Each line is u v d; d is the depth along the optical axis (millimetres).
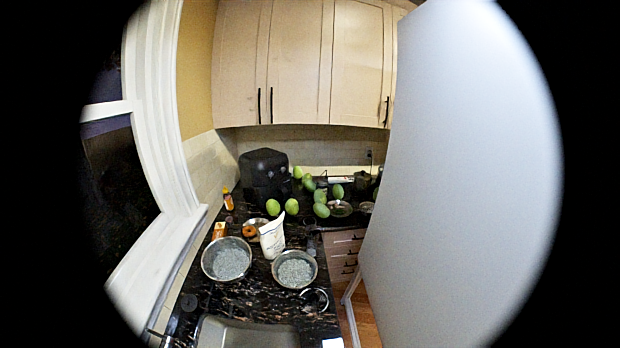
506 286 67
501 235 102
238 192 1026
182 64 371
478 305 96
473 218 161
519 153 84
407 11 531
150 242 289
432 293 207
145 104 264
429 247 258
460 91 173
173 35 247
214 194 770
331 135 1199
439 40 177
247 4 456
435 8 143
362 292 1131
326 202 942
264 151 920
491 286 90
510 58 62
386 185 485
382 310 383
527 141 71
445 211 229
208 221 671
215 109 705
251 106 746
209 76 603
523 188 79
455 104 192
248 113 760
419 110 301
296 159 1249
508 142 100
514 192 92
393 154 440
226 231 663
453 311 136
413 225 329
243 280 457
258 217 813
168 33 222
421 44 232
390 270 400
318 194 910
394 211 427
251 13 492
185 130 496
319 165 1298
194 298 317
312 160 1271
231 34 532
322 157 1270
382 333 332
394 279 367
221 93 680
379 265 479
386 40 639
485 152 143
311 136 1183
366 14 561
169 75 311
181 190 467
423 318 200
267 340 360
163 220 382
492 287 88
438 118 243
